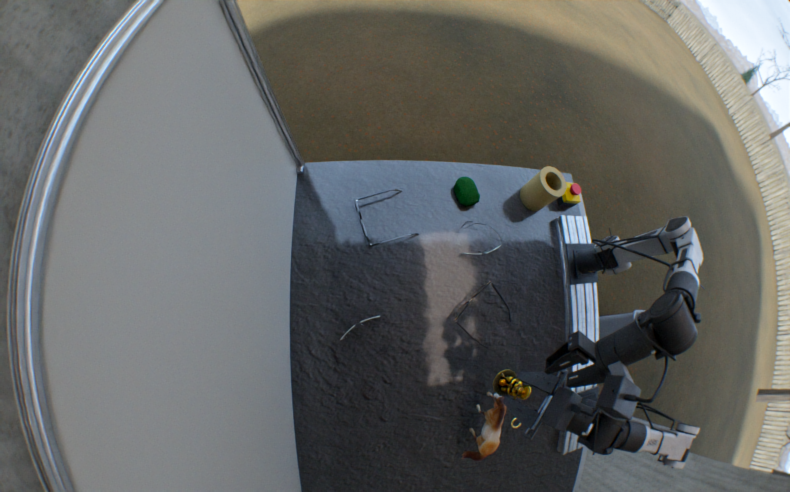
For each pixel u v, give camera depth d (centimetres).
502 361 68.7
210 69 28.1
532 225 77.4
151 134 20.0
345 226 76.0
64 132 8.8
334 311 71.1
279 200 63.8
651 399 17.7
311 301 71.5
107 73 10.9
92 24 12.8
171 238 25.1
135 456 13.5
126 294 17.7
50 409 6.7
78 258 12.3
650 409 34.2
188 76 23.8
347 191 78.3
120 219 17.1
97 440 10.0
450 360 68.8
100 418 11.3
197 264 30.4
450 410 65.7
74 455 7.0
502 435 63.7
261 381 47.7
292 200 75.1
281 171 64.4
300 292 71.9
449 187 79.2
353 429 64.2
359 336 69.8
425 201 78.1
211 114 30.9
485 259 74.8
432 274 73.6
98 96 11.8
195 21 21.3
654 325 22.4
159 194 22.6
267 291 55.4
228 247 39.0
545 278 73.9
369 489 59.8
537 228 77.2
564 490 57.3
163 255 23.6
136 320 18.7
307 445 62.6
